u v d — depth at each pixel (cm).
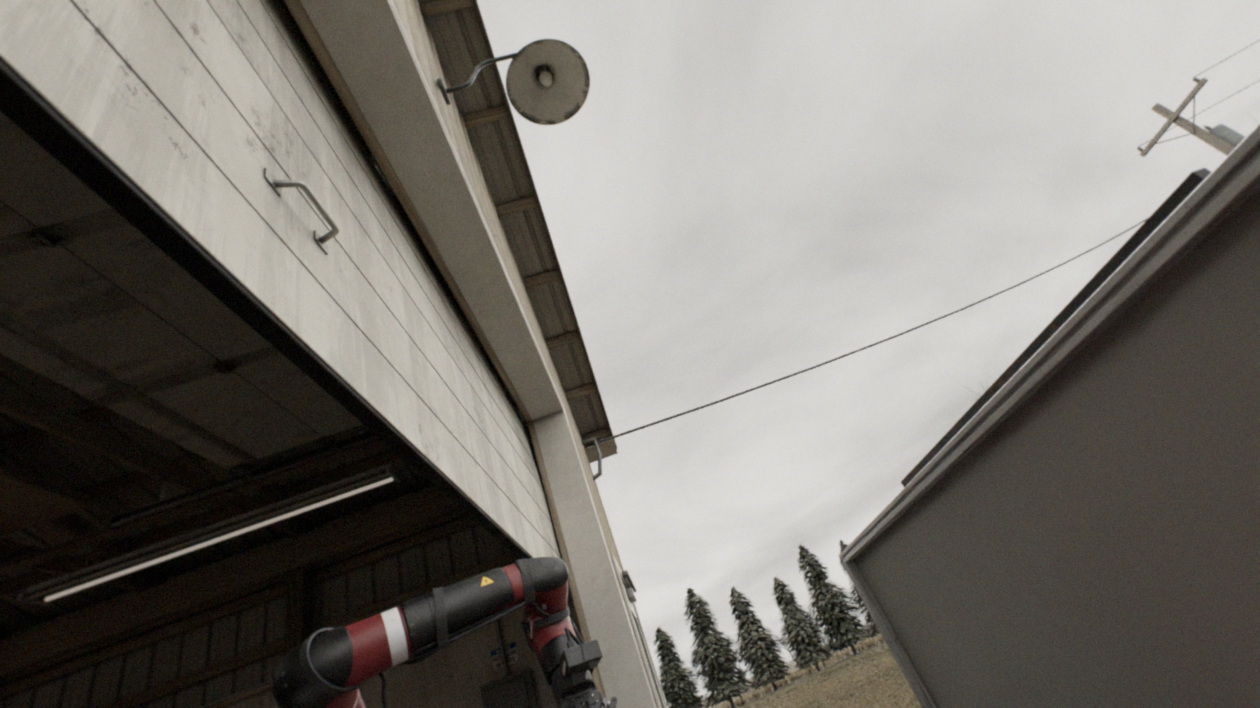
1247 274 49.8
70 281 213.1
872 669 1708.4
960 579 112.9
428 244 213.7
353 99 163.3
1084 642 84.8
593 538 303.2
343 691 81.3
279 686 78.6
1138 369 62.4
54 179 184.3
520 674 390.1
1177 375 58.6
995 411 83.7
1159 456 63.5
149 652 440.8
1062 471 77.9
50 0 59.6
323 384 99.3
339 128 160.4
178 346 254.2
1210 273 52.6
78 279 213.6
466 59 333.2
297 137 119.3
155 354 253.2
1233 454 55.9
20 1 55.4
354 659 82.4
